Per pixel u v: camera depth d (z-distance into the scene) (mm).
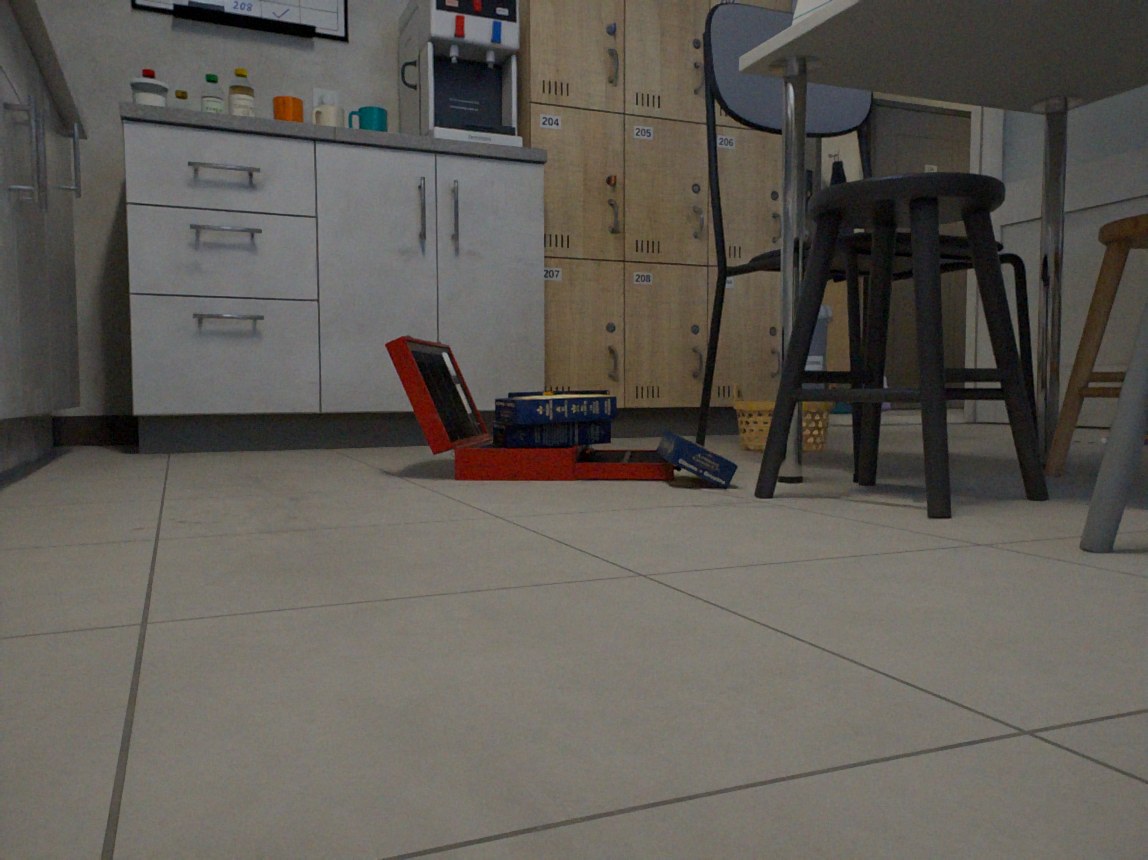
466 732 448
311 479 1697
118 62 2734
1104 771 406
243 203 2377
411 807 369
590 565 864
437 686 517
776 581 791
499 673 539
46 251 1908
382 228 2516
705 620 660
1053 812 367
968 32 1448
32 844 345
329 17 2949
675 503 1323
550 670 545
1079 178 3616
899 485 1557
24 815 369
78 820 363
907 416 5111
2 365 1393
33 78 1818
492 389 2658
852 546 964
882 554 918
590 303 2937
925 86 1701
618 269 2971
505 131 2704
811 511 1235
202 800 378
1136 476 1705
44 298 1852
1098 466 1916
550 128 2860
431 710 479
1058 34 1465
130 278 2283
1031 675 537
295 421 2524
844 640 608
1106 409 3526
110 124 2732
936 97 1766
